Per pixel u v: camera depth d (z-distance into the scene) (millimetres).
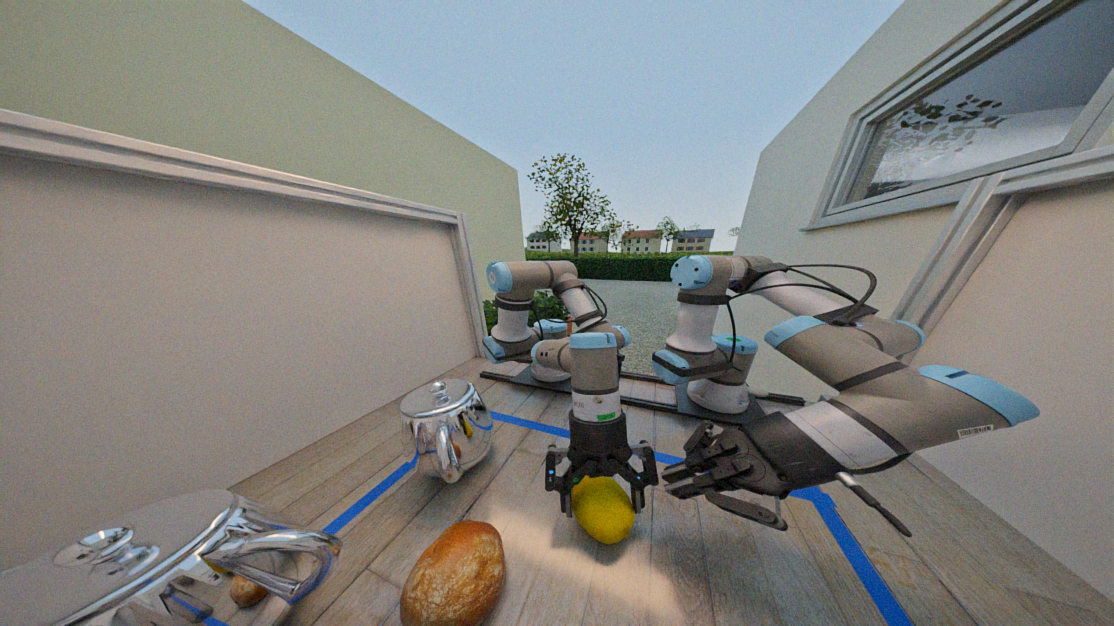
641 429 489
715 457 266
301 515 325
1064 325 296
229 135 979
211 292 327
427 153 1771
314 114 1197
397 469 396
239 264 345
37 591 144
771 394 590
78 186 245
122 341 276
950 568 270
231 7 944
